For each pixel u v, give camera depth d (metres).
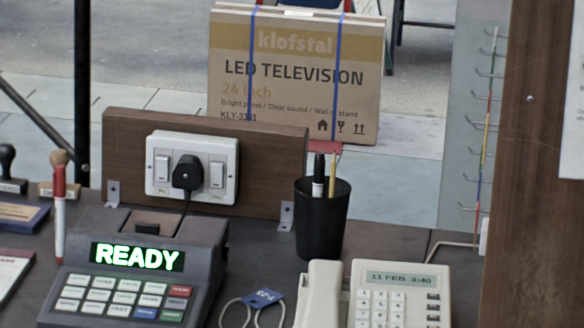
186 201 2.195
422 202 4.698
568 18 1.608
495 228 1.704
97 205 2.258
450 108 3.340
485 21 3.260
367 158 5.008
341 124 5.088
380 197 4.717
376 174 4.886
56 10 6.338
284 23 4.988
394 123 5.321
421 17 6.515
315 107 5.079
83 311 1.876
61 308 1.879
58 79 5.559
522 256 1.710
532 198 1.684
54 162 2.241
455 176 3.393
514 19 1.618
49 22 6.182
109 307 1.886
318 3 5.826
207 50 5.958
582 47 1.615
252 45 5.029
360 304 1.911
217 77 5.086
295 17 4.992
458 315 1.996
